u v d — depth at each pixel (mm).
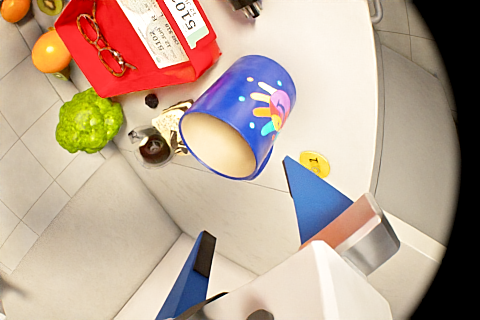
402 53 665
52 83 538
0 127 461
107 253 755
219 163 256
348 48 166
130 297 850
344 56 174
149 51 319
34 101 518
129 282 838
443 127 393
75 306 674
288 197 384
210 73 297
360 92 187
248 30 220
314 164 293
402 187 333
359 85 183
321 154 276
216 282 858
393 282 337
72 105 442
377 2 155
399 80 518
